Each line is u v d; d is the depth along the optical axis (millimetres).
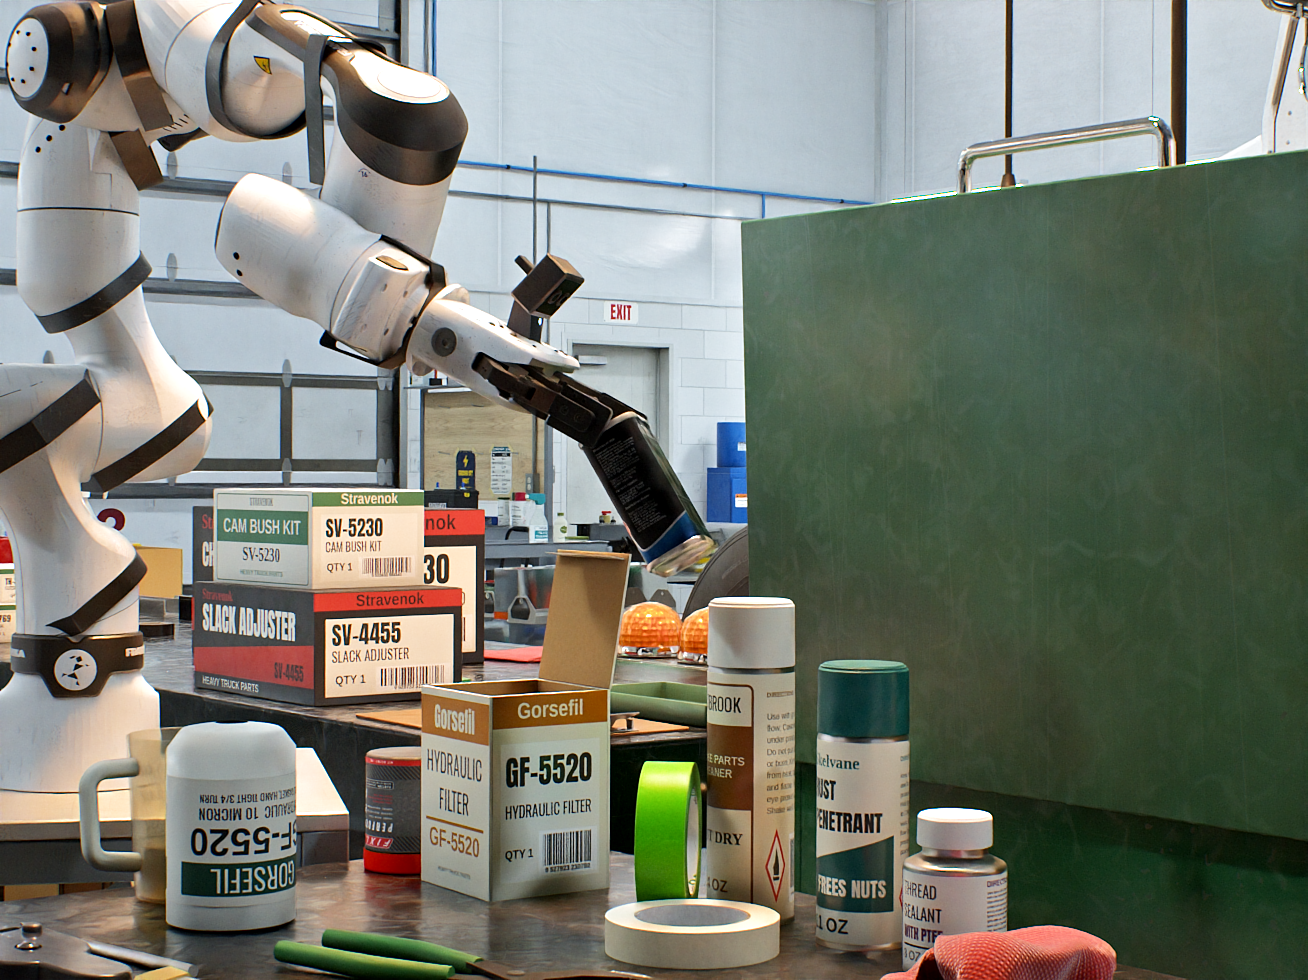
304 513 2657
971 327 1934
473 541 3175
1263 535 1705
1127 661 1813
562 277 1660
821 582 2095
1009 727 1916
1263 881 1761
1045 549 1877
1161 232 1770
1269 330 1694
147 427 2100
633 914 1574
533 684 1889
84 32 1961
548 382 1626
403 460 14572
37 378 2053
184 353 13677
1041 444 1876
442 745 1805
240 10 1878
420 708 2580
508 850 1753
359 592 2622
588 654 1837
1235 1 14680
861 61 17141
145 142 2068
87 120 2012
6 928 1636
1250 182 1703
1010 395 1901
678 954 1513
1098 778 1841
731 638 1655
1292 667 1689
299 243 1696
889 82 17198
